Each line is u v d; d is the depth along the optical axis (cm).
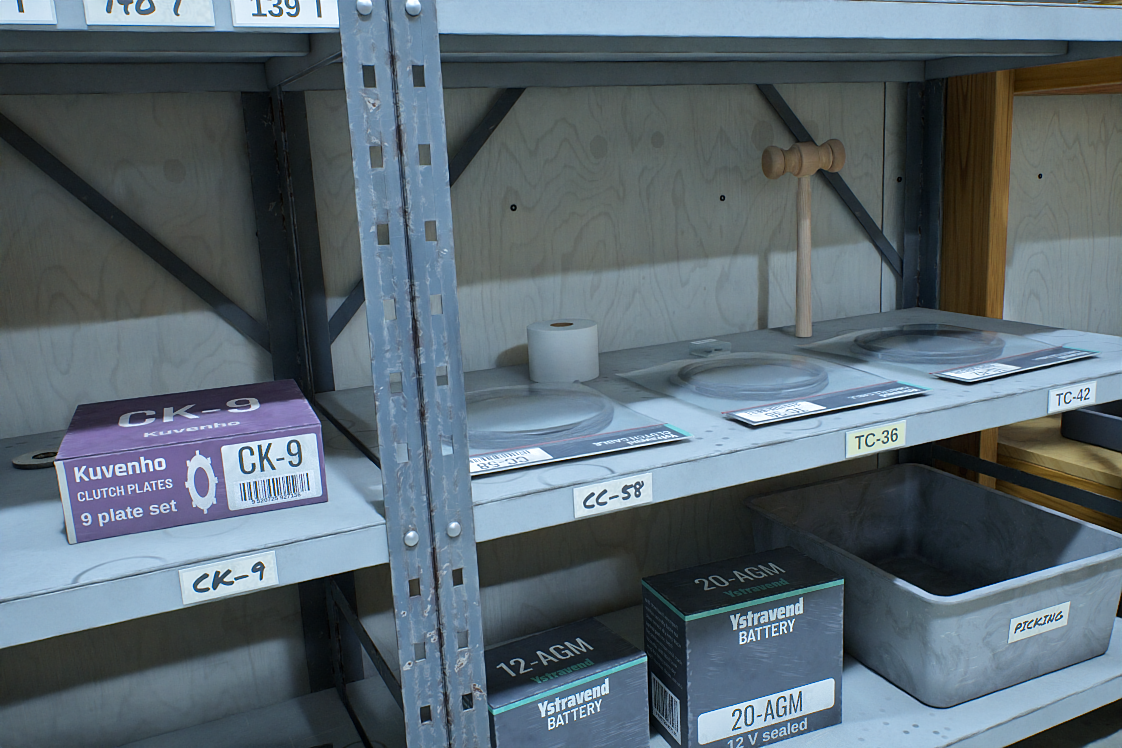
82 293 99.3
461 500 70.9
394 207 65.1
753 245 134.6
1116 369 102.3
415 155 65.1
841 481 139.0
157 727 110.2
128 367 102.4
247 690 114.0
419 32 63.8
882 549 143.2
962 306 146.7
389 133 64.1
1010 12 86.5
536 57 109.8
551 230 120.9
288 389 83.7
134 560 63.9
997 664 107.1
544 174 119.2
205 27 58.5
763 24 75.5
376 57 62.9
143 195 100.2
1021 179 155.1
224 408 78.0
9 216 95.4
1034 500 144.4
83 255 98.8
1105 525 134.3
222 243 104.4
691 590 99.4
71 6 55.3
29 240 96.5
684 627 94.8
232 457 70.1
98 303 100.1
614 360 119.5
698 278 131.6
